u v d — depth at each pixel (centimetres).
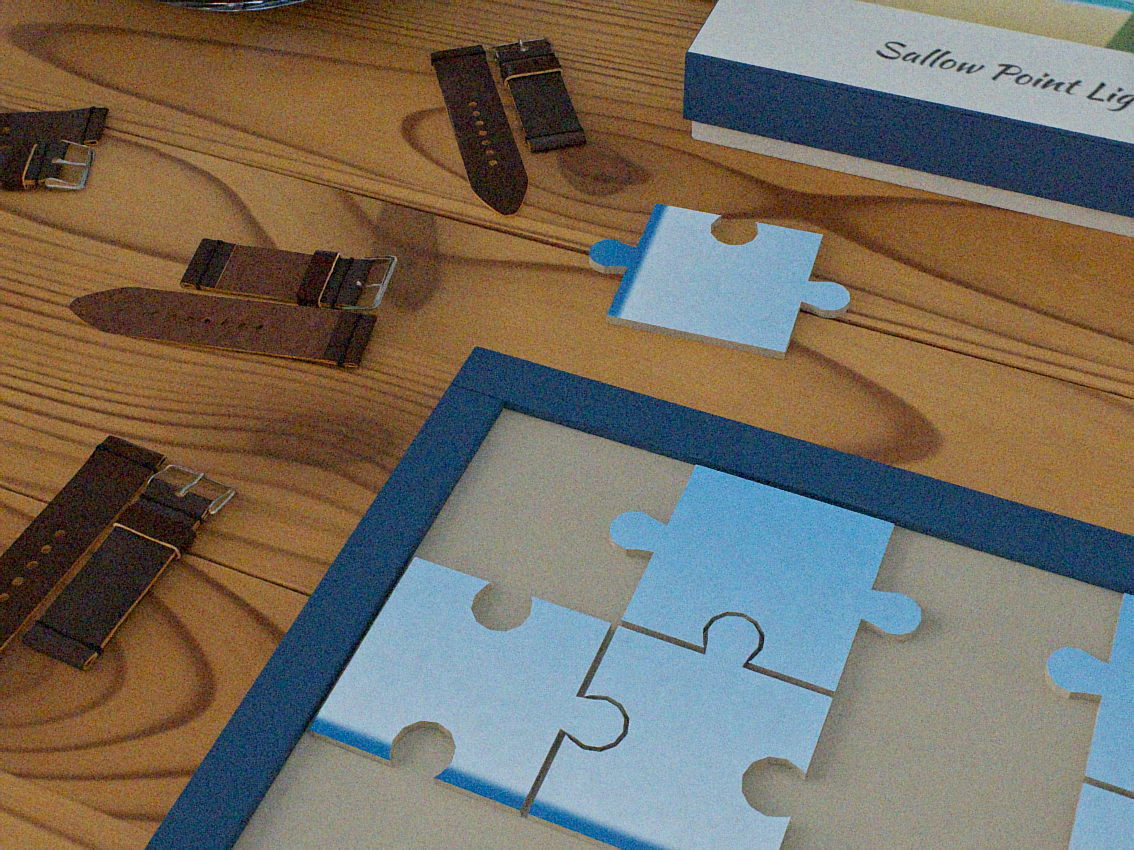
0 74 67.0
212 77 66.5
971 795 41.6
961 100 56.7
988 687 43.9
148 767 43.2
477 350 53.2
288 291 56.5
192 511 49.0
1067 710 43.3
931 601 46.0
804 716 42.9
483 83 65.4
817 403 52.3
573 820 40.9
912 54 58.8
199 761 43.3
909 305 55.6
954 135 57.2
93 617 46.4
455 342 54.8
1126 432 51.1
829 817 41.2
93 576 47.5
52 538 48.8
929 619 45.6
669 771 41.9
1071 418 51.6
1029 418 51.6
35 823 42.1
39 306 56.6
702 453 49.7
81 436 52.0
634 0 70.0
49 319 56.1
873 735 42.9
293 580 47.6
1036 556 46.5
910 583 46.5
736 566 46.6
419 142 63.0
